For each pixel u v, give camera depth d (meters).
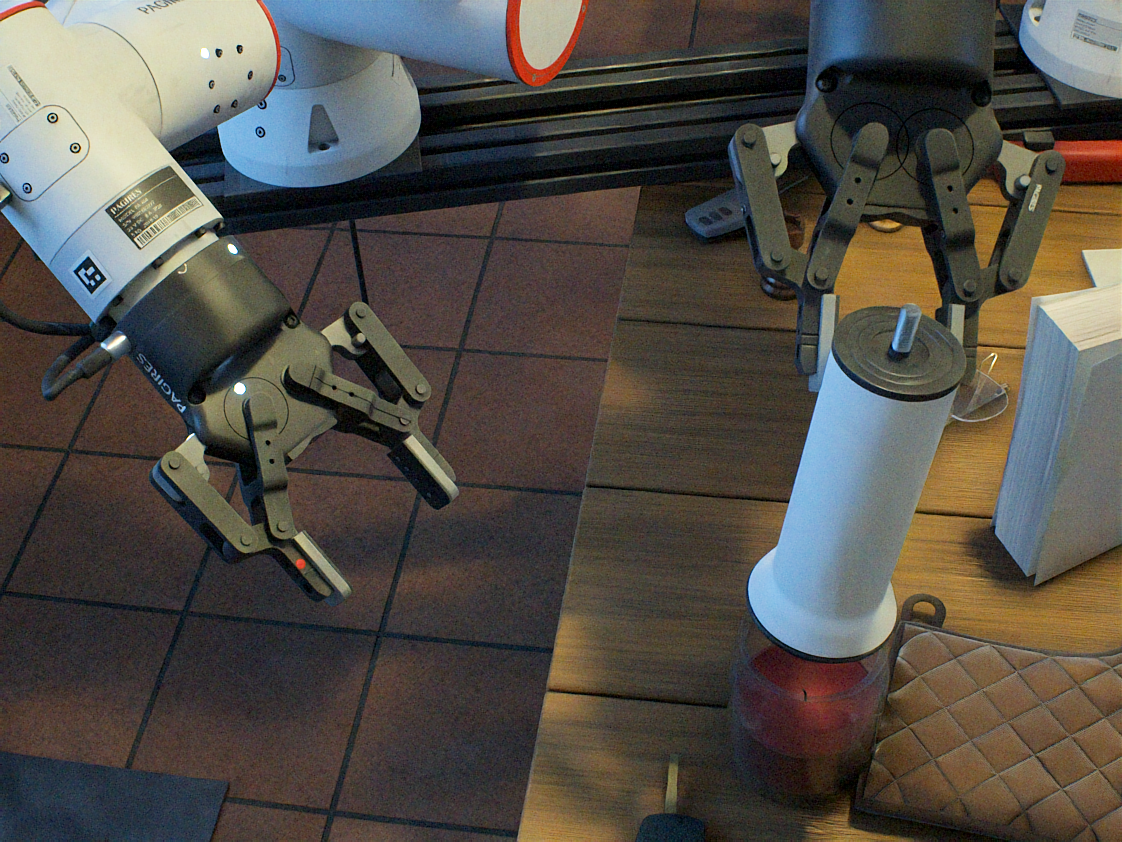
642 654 0.892
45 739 1.764
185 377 0.730
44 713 1.789
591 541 0.950
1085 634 0.886
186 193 0.737
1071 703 0.822
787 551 0.679
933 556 0.930
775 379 1.037
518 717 1.762
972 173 0.630
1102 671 0.835
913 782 0.797
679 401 1.027
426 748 1.739
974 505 0.956
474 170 1.152
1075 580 0.912
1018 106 1.171
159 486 0.734
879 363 0.602
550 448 2.041
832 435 0.622
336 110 1.098
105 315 0.749
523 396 2.108
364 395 0.770
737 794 0.827
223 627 1.865
